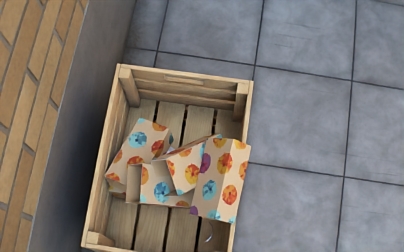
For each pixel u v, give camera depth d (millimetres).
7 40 791
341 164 1526
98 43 1319
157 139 1182
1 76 788
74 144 1247
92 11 1218
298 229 1472
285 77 1606
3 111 815
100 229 1194
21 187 940
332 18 1666
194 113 1338
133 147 1178
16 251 954
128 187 1109
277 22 1661
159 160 1106
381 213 1483
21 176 933
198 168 1104
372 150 1539
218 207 1027
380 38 1647
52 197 1132
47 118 1034
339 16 1669
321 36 1647
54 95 1051
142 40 1642
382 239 1461
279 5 1679
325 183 1510
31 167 989
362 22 1663
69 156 1220
